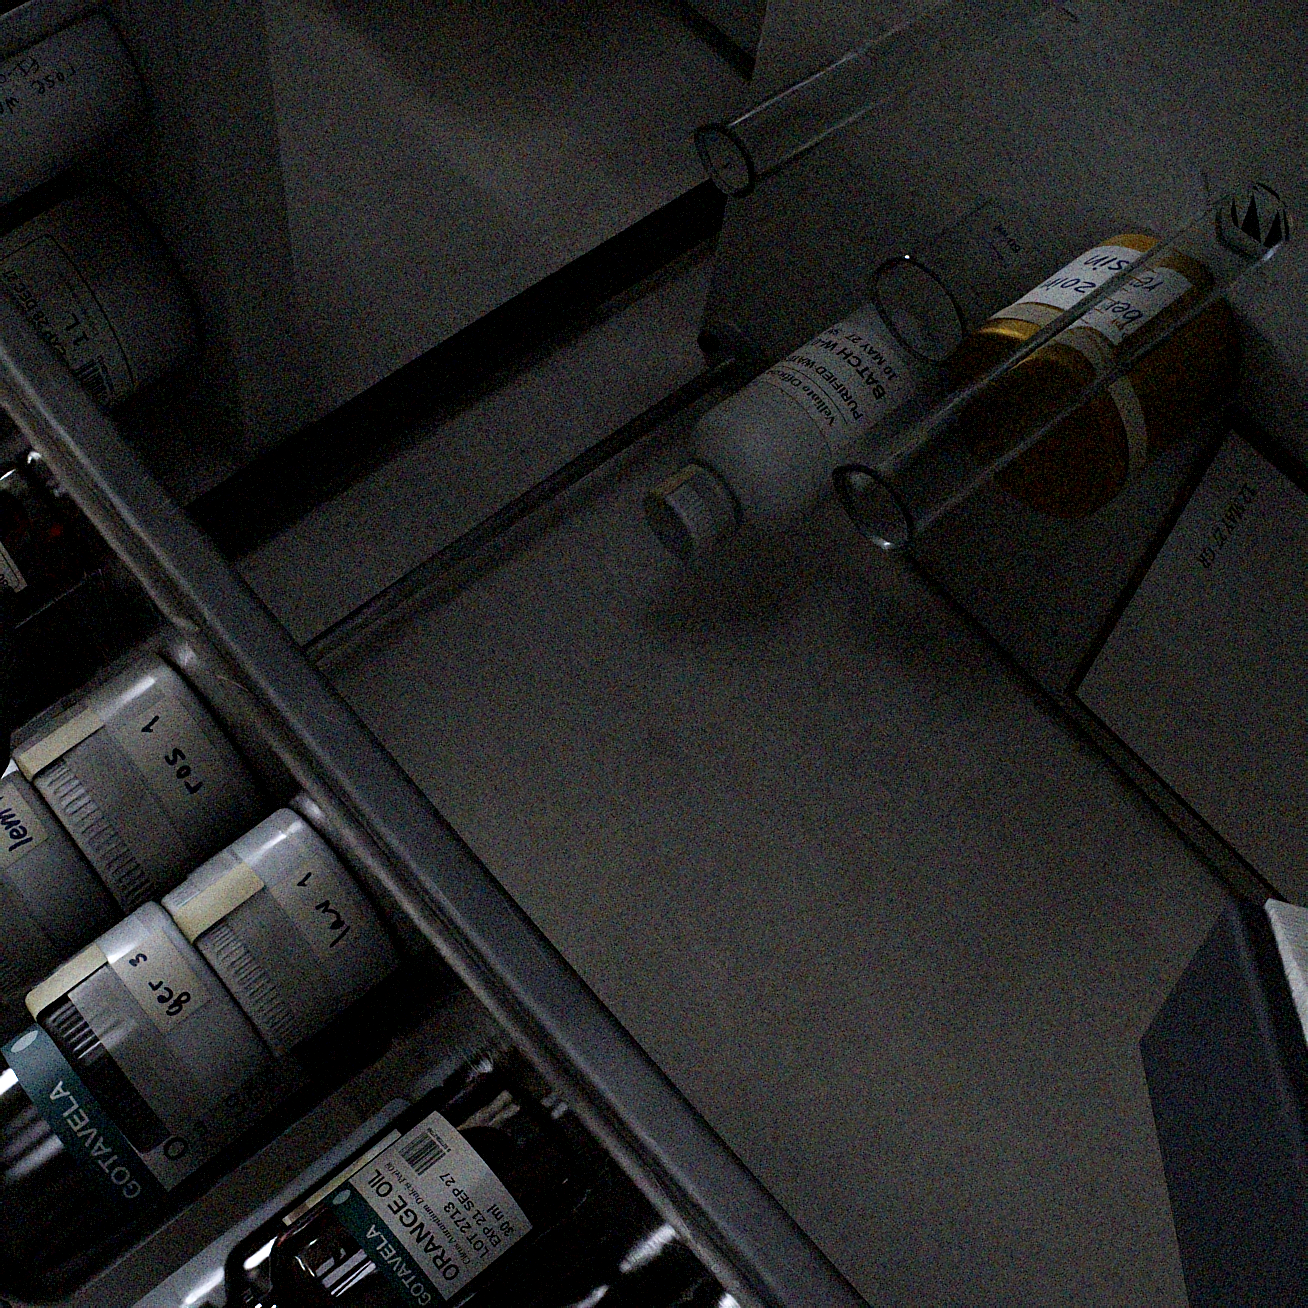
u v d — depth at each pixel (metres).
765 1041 0.751
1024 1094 0.751
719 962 0.765
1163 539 0.674
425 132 0.962
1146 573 0.696
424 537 0.845
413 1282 0.302
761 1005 0.758
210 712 0.343
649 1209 0.288
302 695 0.311
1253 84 0.510
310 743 0.307
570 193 0.952
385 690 0.806
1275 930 0.075
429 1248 0.304
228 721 0.334
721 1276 0.278
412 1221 0.305
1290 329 0.560
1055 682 0.806
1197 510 0.646
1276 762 0.697
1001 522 0.765
